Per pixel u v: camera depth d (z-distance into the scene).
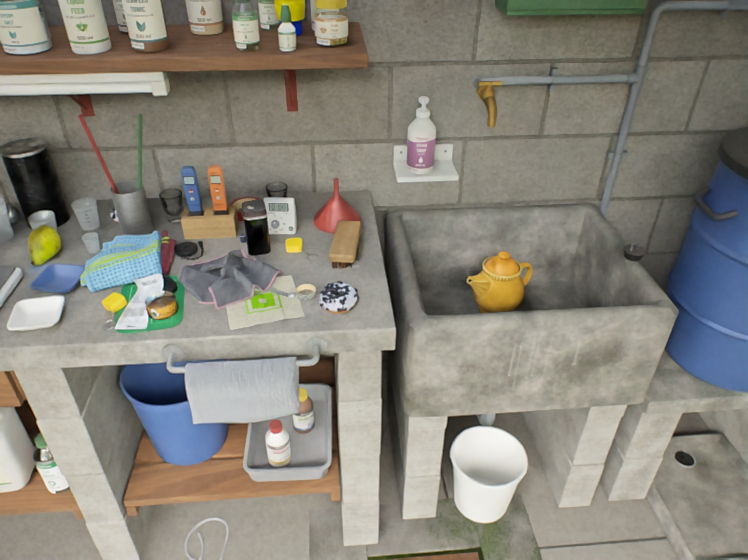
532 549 1.725
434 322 1.307
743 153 1.395
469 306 1.752
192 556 1.704
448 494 1.872
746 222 1.370
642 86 1.568
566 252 1.803
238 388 1.146
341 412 1.397
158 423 1.512
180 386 1.749
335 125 1.558
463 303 1.763
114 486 1.517
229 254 1.330
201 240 1.453
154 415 1.490
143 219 1.432
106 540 1.613
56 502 1.550
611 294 1.588
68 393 1.291
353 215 1.501
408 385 1.416
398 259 1.509
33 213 1.458
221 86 1.475
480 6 1.417
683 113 1.623
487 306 1.664
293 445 1.697
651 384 1.627
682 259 1.588
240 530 1.769
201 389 1.139
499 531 1.769
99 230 1.487
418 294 1.393
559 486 1.819
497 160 1.658
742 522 1.764
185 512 1.815
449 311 1.733
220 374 1.133
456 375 1.395
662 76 1.557
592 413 1.586
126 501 1.555
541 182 1.710
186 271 1.310
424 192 1.697
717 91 1.594
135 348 1.165
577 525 1.789
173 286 1.277
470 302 1.767
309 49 1.217
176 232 1.482
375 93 1.518
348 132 1.573
